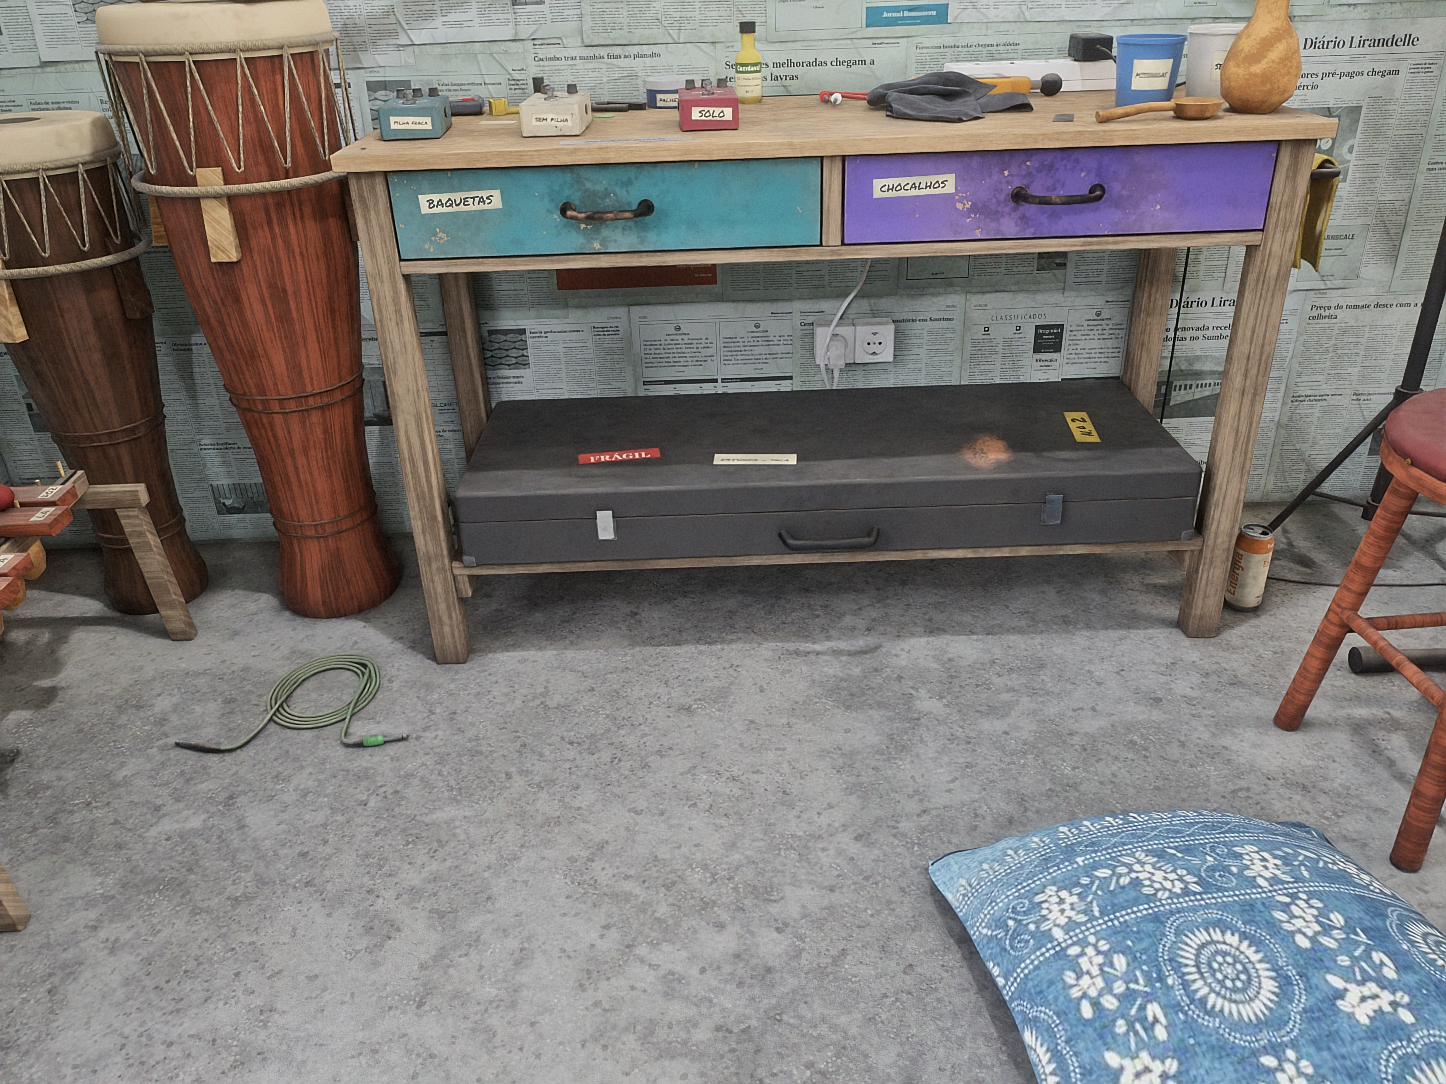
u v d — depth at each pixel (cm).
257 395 164.9
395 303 144.5
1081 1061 97.6
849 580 189.4
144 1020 114.9
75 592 193.8
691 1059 109.0
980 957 118.8
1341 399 199.1
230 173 147.5
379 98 172.9
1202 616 169.1
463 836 137.4
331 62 170.3
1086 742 149.7
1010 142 134.7
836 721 155.4
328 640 177.7
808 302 189.2
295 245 154.6
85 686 168.5
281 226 152.6
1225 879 108.2
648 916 125.2
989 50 171.4
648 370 194.3
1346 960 99.9
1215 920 103.5
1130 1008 98.3
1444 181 181.7
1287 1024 95.9
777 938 121.9
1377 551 134.1
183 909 128.2
